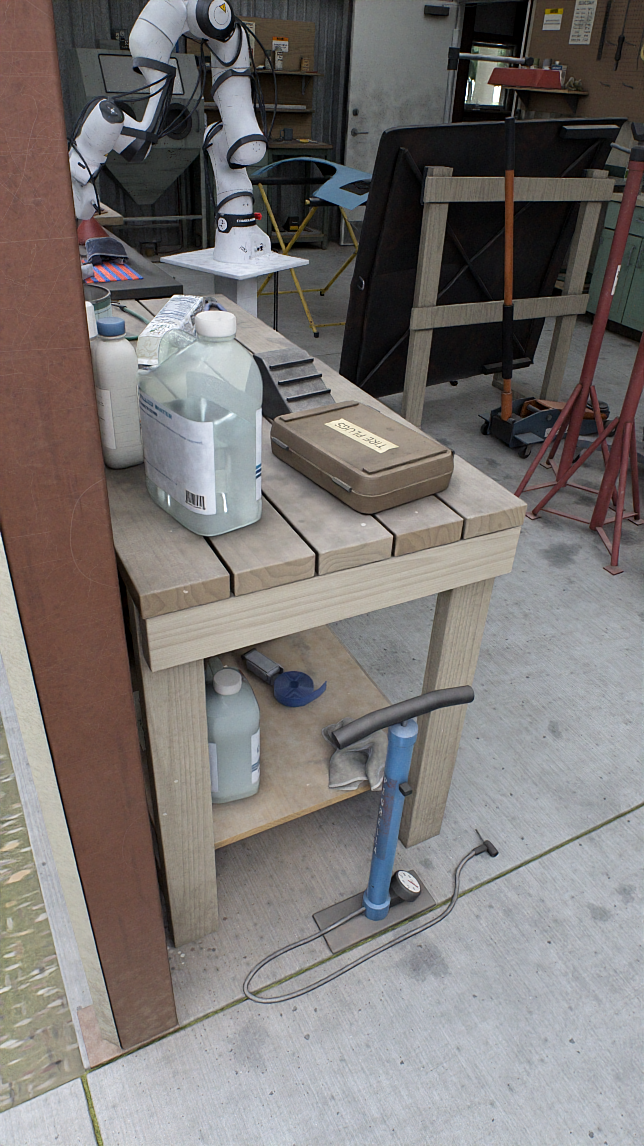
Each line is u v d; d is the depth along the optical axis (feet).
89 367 2.088
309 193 23.138
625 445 8.312
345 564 3.401
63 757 2.782
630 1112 3.979
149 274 7.404
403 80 21.585
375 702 5.539
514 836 5.467
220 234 7.607
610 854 5.373
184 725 3.646
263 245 7.864
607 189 10.663
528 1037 4.293
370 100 21.492
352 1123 3.885
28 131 1.729
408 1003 4.428
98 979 3.722
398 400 12.626
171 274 19.298
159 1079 4.011
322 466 3.700
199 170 19.695
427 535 3.553
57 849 3.154
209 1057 4.120
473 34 22.445
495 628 7.537
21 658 2.536
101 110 6.090
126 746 2.902
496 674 6.956
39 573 2.344
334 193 13.702
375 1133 3.851
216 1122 3.855
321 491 3.769
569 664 7.128
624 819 5.639
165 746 3.660
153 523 3.427
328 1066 4.114
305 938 4.710
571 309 11.532
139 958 3.692
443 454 3.745
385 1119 3.908
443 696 3.941
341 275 20.154
